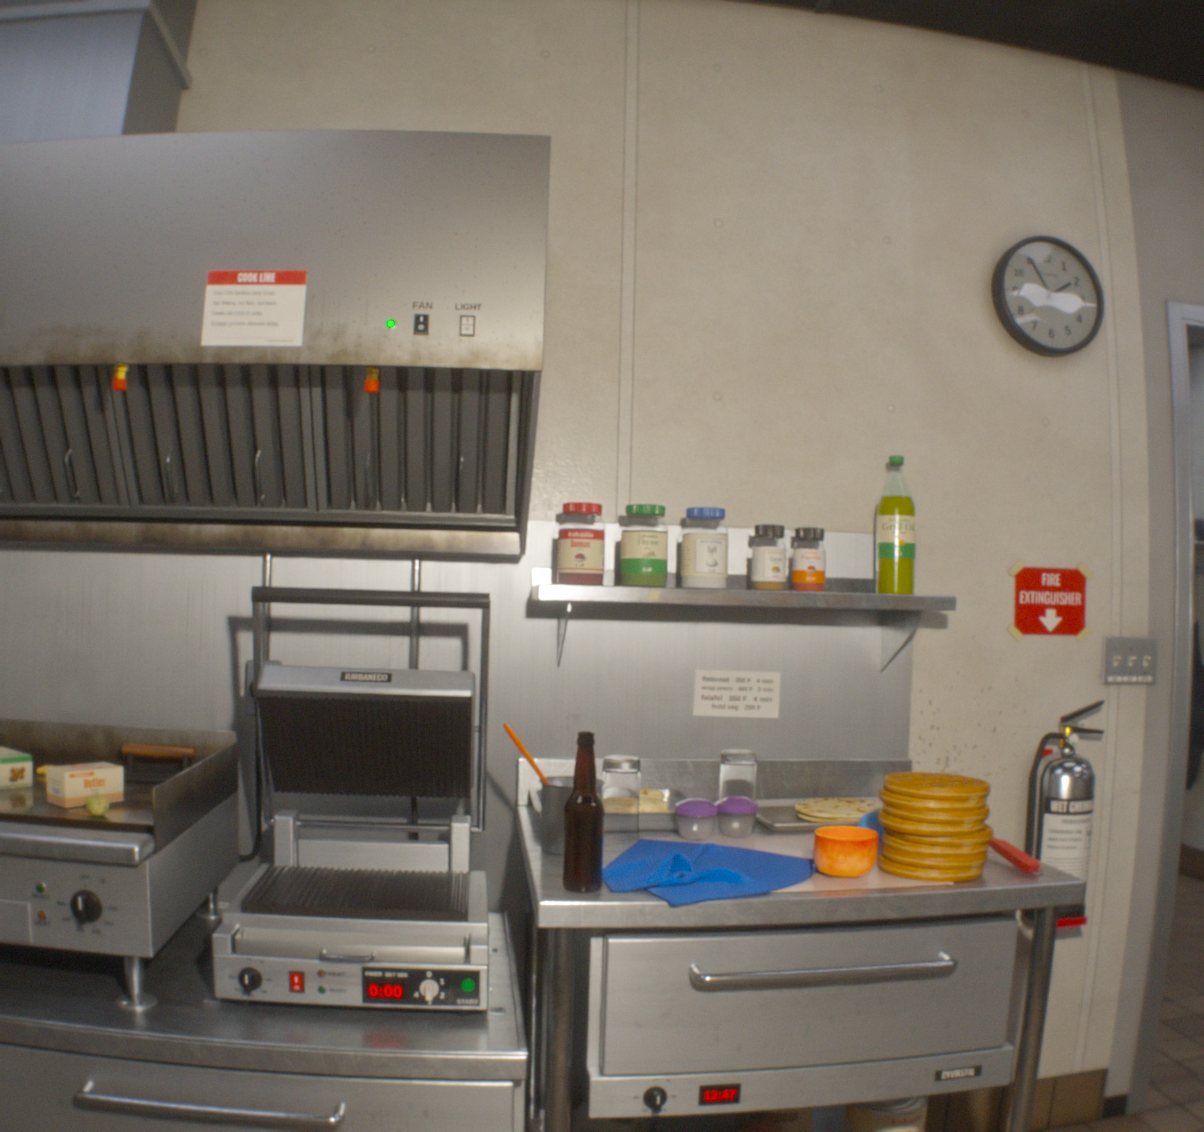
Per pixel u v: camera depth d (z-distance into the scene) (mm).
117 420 1943
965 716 2347
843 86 2354
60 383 1887
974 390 2366
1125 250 2418
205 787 1851
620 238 2295
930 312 2360
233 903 1673
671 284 2303
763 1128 1848
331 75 2241
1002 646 2359
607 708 2267
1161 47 2275
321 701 1780
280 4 2232
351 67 2246
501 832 2240
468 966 1580
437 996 1571
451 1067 1445
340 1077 1443
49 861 1473
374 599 1841
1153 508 2407
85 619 2165
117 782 1765
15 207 1629
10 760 1797
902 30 2374
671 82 2314
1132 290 2416
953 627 2348
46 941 1469
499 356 1703
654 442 2292
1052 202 2400
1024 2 2182
